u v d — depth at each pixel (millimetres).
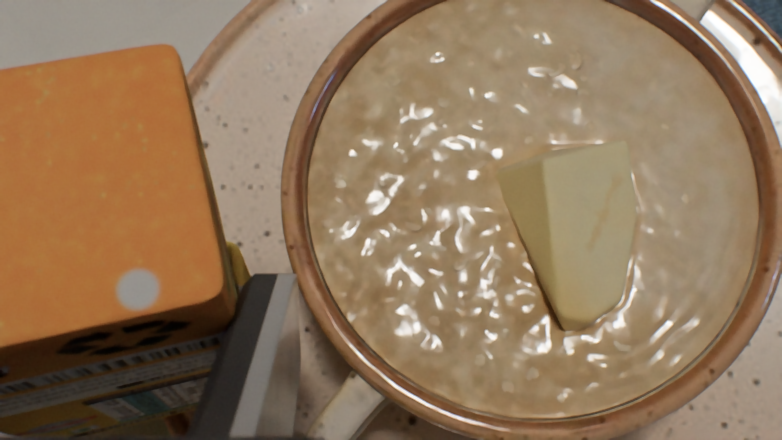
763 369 219
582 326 179
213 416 107
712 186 189
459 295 183
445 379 180
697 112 194
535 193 178
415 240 187
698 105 194
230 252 220
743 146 192
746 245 186
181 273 117
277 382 124
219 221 158
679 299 182
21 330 113
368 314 184
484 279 184
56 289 115
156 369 151
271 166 238
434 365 181
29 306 114
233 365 119
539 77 196
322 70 194
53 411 163
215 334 137
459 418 173
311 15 246
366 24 196
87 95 124
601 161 182
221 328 135
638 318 182
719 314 182
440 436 221
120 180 121
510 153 191
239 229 233
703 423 217
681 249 185
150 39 259
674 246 185
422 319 182
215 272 118
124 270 117
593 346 181
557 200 176
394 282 184
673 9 196
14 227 117
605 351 180
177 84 127
